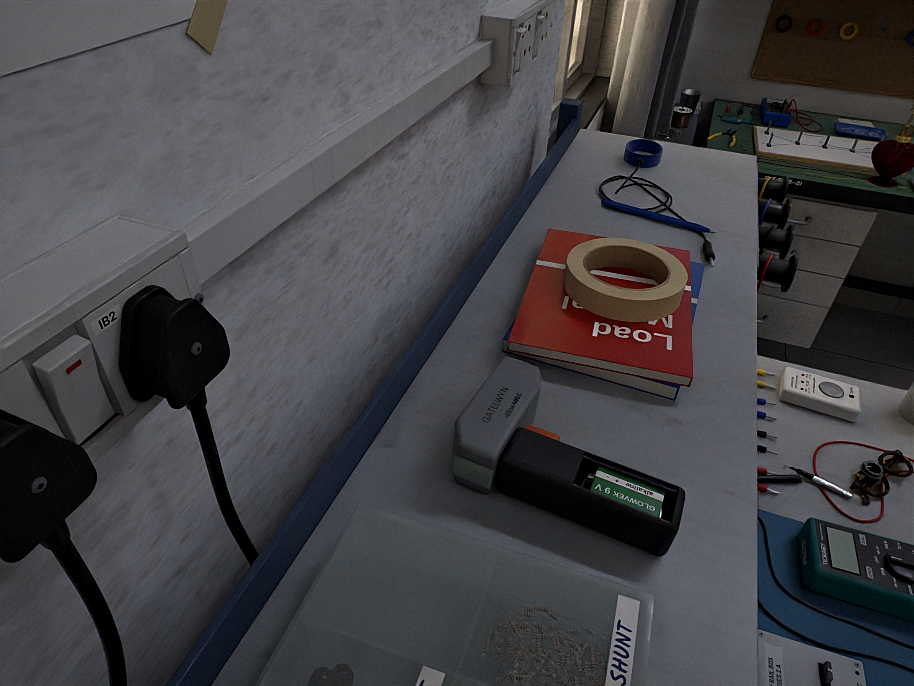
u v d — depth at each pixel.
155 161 0.281
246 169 0.342
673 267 0.568
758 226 0.761
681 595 0.365
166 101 0.279
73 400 0.226
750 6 2.152
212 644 0.310
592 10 1.670
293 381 0.451
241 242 0.329
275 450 0.451
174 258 0.256
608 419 0.478
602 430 0.468
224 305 0.354
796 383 1.024
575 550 0.386
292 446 0.475
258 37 0.325
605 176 0.843
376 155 0.485
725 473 0.439
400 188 0.544
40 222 0.236
